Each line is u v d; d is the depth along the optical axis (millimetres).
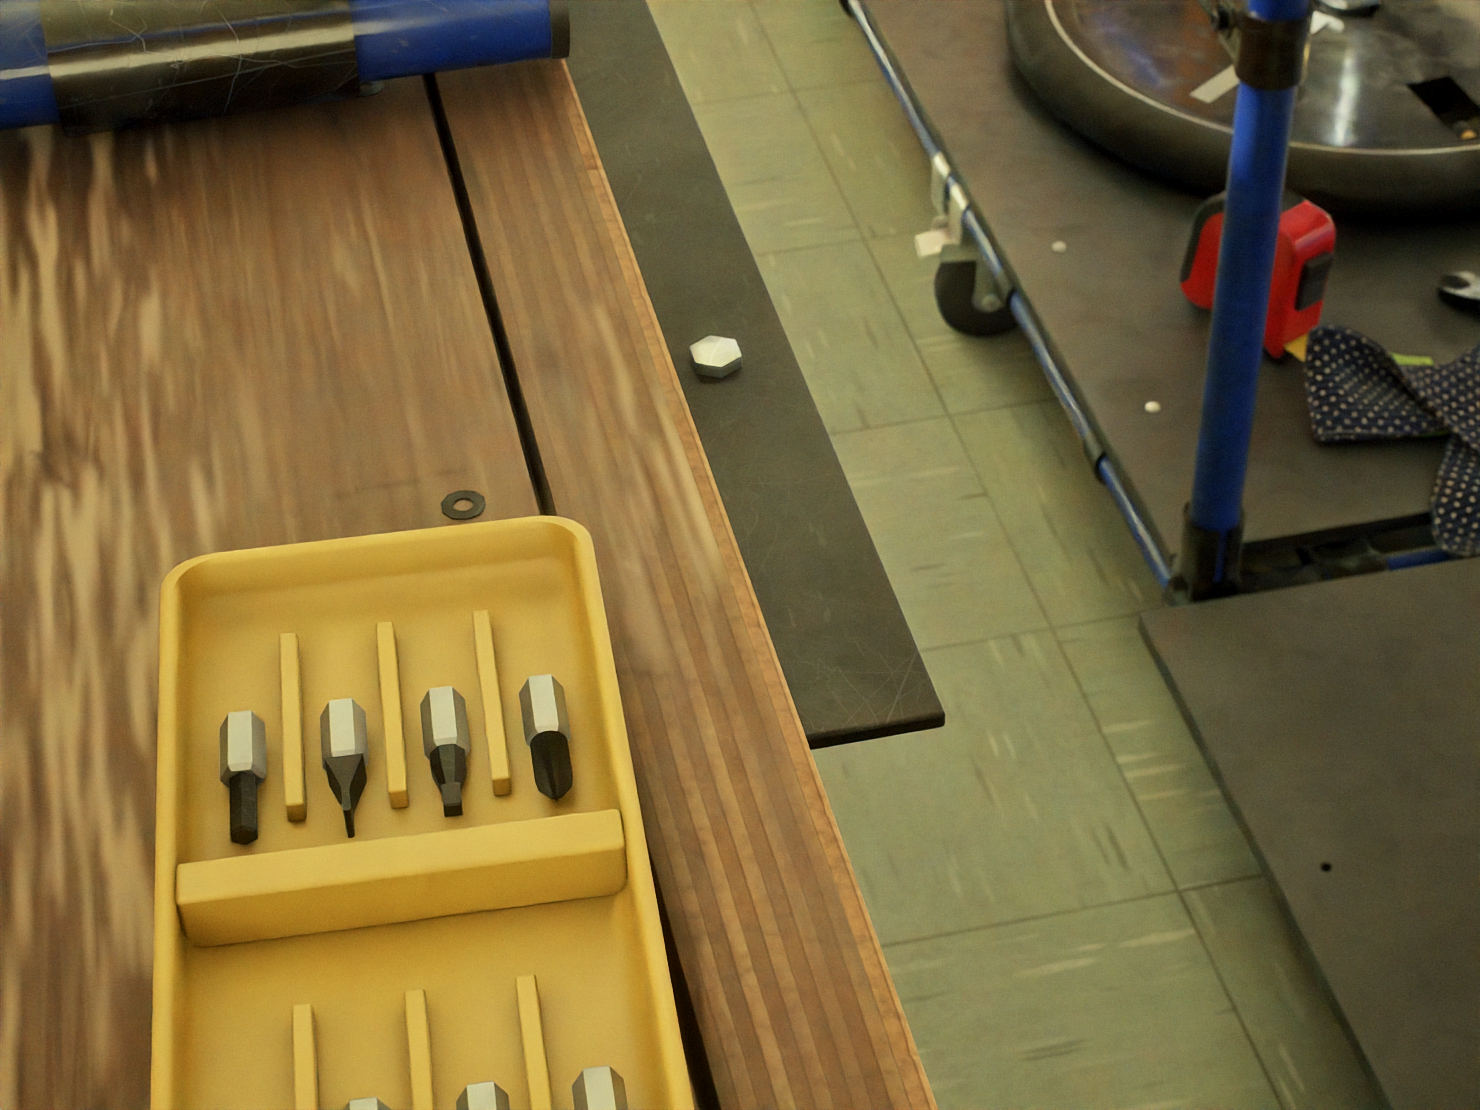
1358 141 1733
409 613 442
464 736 413
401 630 439
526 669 431
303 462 483
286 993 379
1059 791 1543
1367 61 1807
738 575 455
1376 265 1679
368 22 563
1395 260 1682
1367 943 1245
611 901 391
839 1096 368
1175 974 1434
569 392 497
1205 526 1418
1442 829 1300
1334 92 1779
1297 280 1557
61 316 521
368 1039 372
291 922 385
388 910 386
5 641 447
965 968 1441
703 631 444
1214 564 1429
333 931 388
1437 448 1533
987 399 1838
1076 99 1783
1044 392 1842
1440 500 1489
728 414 565
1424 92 1793
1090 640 1643
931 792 1545
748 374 576
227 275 530
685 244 616
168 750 403
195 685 429
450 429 489
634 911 384
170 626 425
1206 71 1806
